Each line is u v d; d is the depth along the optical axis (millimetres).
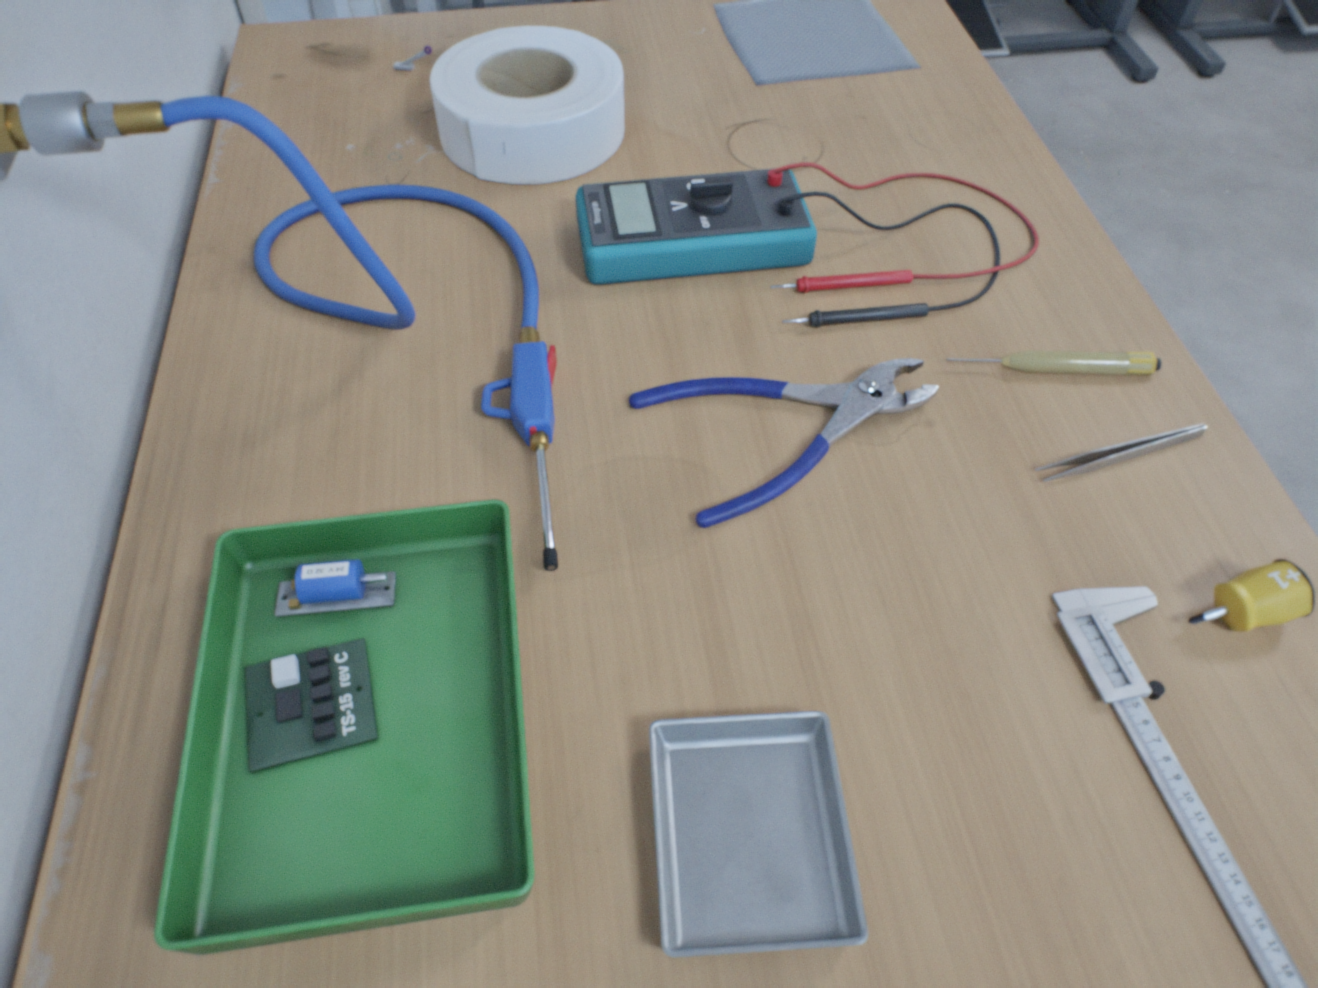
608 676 523
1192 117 2525
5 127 474
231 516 587
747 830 469
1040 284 724
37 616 519
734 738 496
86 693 515
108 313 645
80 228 619
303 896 449
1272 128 2496
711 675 523
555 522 586
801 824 471
